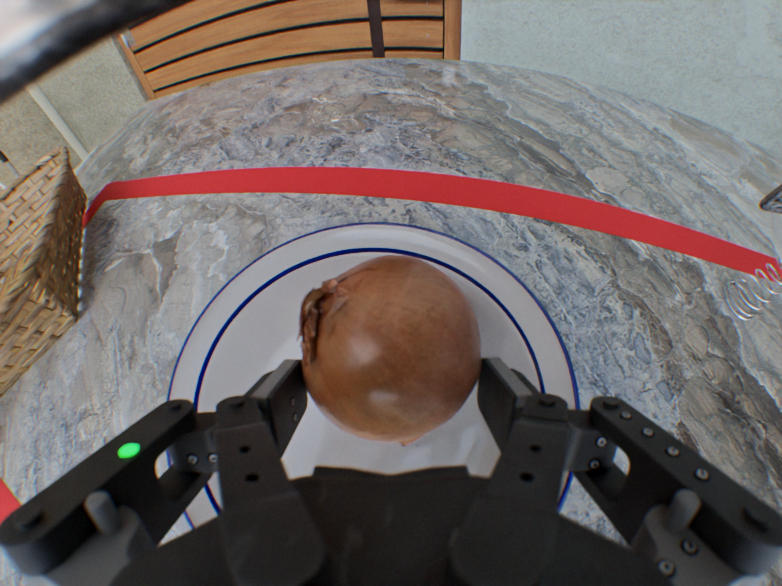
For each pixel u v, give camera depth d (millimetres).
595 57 468
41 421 159
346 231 161
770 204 110
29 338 167
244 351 153
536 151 266
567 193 235
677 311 172
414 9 506
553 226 216
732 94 378
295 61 664
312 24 577
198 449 71
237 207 254
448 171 253
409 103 326
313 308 104
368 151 277
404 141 282
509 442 54
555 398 76
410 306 95
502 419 92
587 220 218
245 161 292
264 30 583
